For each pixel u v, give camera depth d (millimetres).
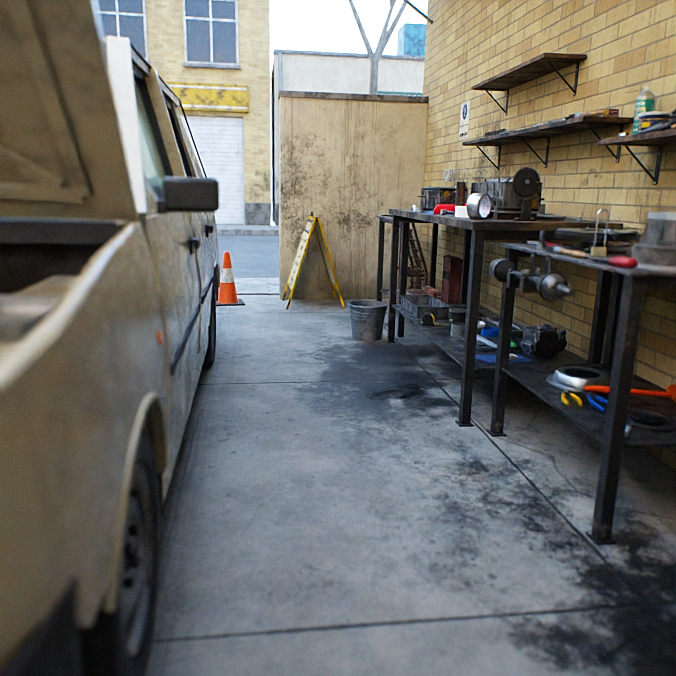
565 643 1426
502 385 2580
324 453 2414
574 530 1903
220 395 3059
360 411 2880
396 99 5453
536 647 1411
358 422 2743
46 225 1380
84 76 1104
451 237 4901
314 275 5741
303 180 5527
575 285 3026
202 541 1799
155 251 1492
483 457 2410
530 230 2543
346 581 1630
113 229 1401
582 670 1347
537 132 3031
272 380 3316
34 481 666
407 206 5707
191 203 1523
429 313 3493
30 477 659
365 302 4391
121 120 1590
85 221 1392
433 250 5053
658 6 2400
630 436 1853
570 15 3053
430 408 2940
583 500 2091
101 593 885
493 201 2763
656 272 1640
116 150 1222
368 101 5445
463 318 3378
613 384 1749
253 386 3209
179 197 1516
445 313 3717
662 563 1745
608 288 2671
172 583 1608
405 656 1374
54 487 707
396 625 1470
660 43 2389
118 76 1697
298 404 2955
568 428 2729
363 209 5659
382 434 2614
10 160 1219
